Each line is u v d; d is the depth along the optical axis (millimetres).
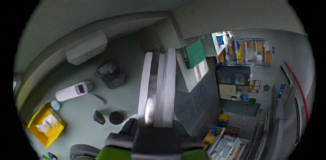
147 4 150
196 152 58
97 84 269
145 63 164
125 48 324
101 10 97
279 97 1153
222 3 136
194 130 2524
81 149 169
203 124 2946
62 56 116
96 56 257
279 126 722
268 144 1004
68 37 93
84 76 236
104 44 146
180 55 651
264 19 85
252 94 2805
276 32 995
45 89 127
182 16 236
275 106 1371
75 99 214
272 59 1586
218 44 857
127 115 349
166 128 70
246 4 94
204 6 173
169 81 137
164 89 146
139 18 183
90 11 80
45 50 61
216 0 140
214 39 786
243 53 2395
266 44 1379
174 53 150
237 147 2109
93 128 251
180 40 283
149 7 170
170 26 264
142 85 154
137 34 438
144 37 418
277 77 1624
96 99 267
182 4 201
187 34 270
